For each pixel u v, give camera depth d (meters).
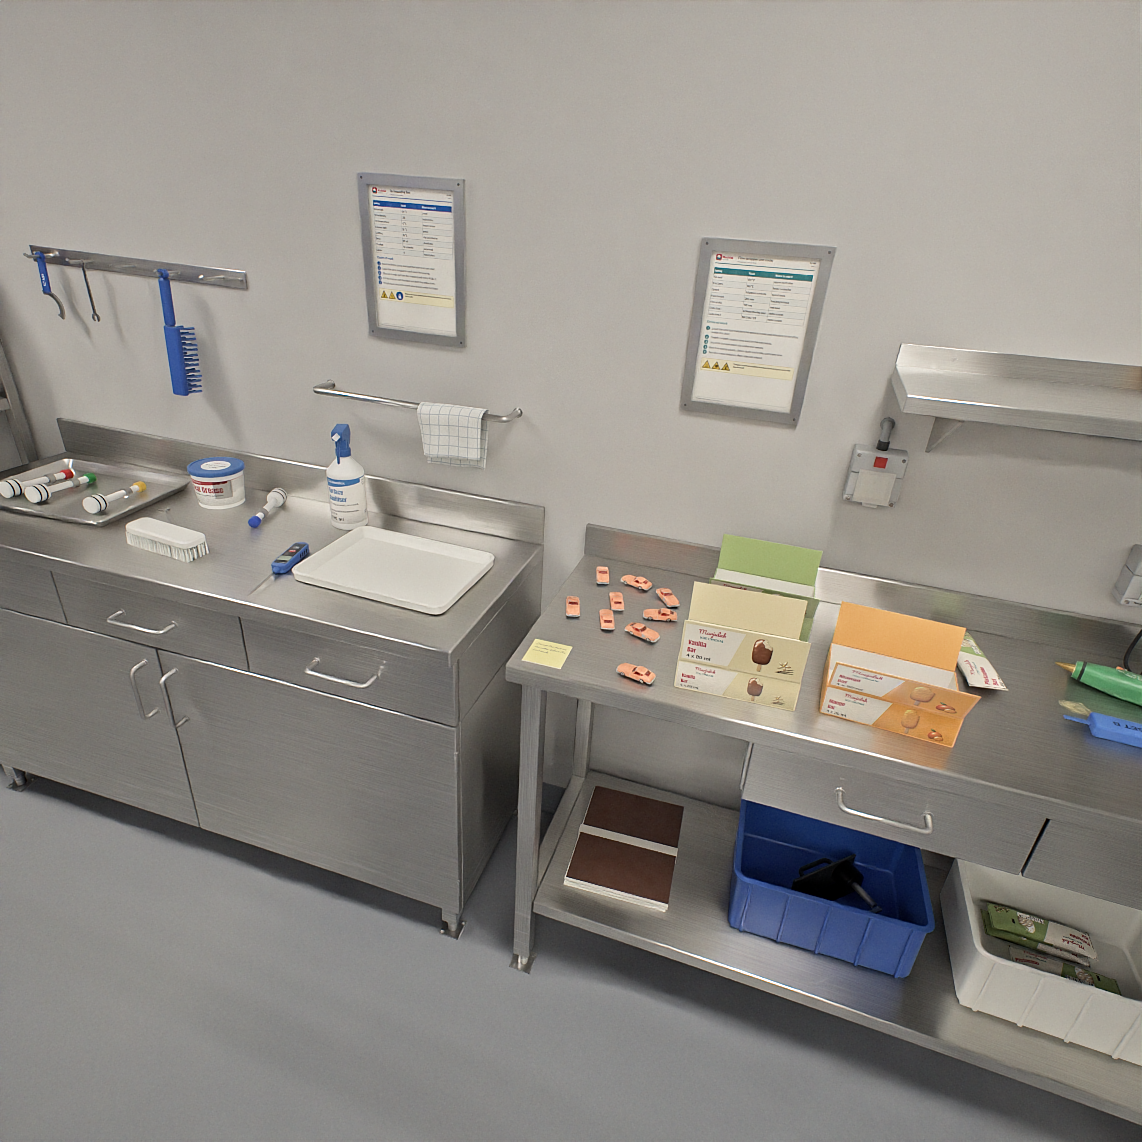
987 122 1.195
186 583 1.515
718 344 1.463
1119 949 1.621
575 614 1.477
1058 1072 1.395
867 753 1.170
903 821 1.235
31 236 1.878
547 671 1.312
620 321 1.508
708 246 1.386
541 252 1.498
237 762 1.733
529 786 1.477
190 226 1.725
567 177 1.422
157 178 1.698
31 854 1.965
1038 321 1.287
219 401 1.920
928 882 1.756
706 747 1.912
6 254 1.928
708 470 1.586
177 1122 1.444
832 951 1.547
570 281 1.504
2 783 2.178
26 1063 1.525
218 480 1.816
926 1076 1.598
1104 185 1.185
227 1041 1.575
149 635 1.629
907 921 1.592
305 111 1.526
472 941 1.803
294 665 1.526
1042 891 1.632
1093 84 1.139
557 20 1.318
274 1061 1.545
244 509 1.862
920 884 1.548
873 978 1.531
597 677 1.305
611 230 1.438
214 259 1.743
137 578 1.528
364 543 1.723
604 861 1.716
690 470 1.599
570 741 2.053
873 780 1.218
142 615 1.607
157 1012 1.621
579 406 1.615
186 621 1.571
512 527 1.781
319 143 1.546
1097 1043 1.418
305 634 1.476
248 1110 1.466
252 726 1.657
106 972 1.694
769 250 1.357
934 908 1.693
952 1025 1.457
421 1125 1.457
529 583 1.739
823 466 1.506
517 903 1.649
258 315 1.771
